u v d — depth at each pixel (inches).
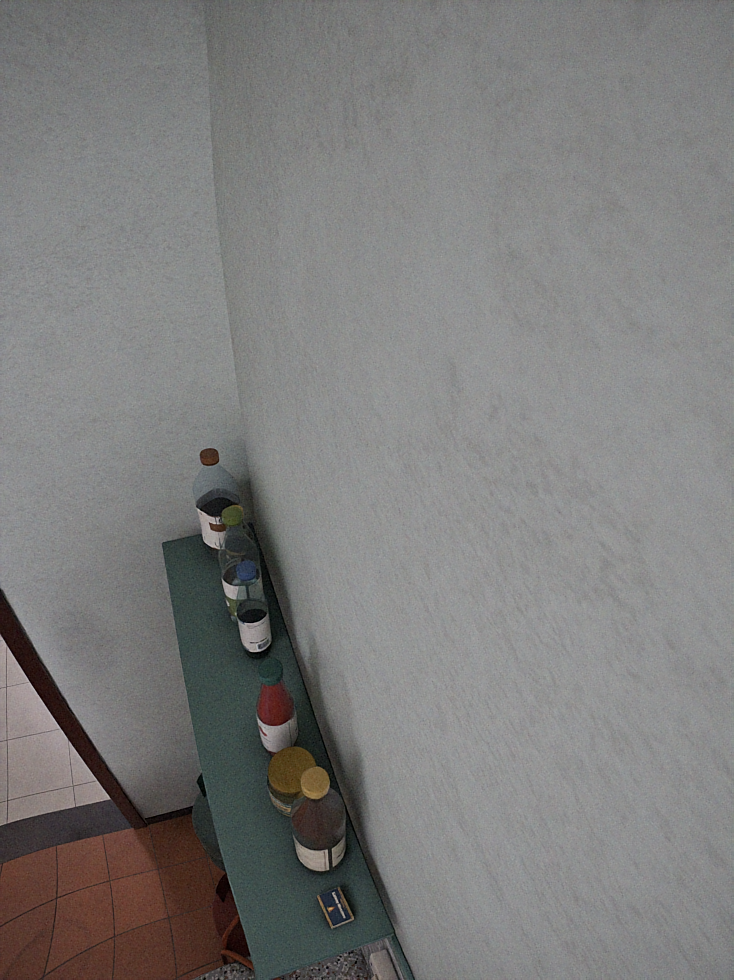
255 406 40.91
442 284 11.87
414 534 16.40
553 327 8.89
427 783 20.44
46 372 41.69
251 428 45.58
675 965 8.93
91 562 54.00
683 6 5.57
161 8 30.56
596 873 10.80
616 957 10.57
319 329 21.20
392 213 13.37
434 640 16.70
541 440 9.78
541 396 9.53
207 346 45.27
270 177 23.41
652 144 6.32
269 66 20.41
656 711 8.46
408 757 22.09
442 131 10.55
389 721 23.67
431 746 19.09
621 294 7.46
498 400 10.78
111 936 76.95
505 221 9.43
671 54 5.74
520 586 11.46
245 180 28.26
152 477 50.79
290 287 23.99
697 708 7.64
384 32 11.60
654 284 6.91
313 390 24.01
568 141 7.62
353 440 20.12
